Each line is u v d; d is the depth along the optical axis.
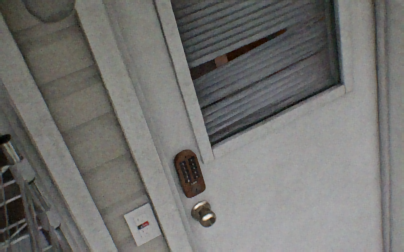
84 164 1.010
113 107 0.981
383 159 1.680
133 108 0.992
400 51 1.386
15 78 0.856
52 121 0.917
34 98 0.883
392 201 1.766
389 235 1.877
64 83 0.928
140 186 1.101
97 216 1.055
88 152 1.003
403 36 1.349
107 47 0.912
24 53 0.861
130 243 1.166
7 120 0.953
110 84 0.942
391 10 1.348
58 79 0.920
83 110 0.959
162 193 1.120
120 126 1.014
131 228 1.130
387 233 1.874
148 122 1.057
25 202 0.664
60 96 0.928
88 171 1.034
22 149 0.992
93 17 0.876
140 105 1.030
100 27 0.890
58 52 0.889
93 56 0.911
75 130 0.980
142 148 1.043
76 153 0.991
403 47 1.368
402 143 1.563
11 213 3.175
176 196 1.182
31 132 0.910
